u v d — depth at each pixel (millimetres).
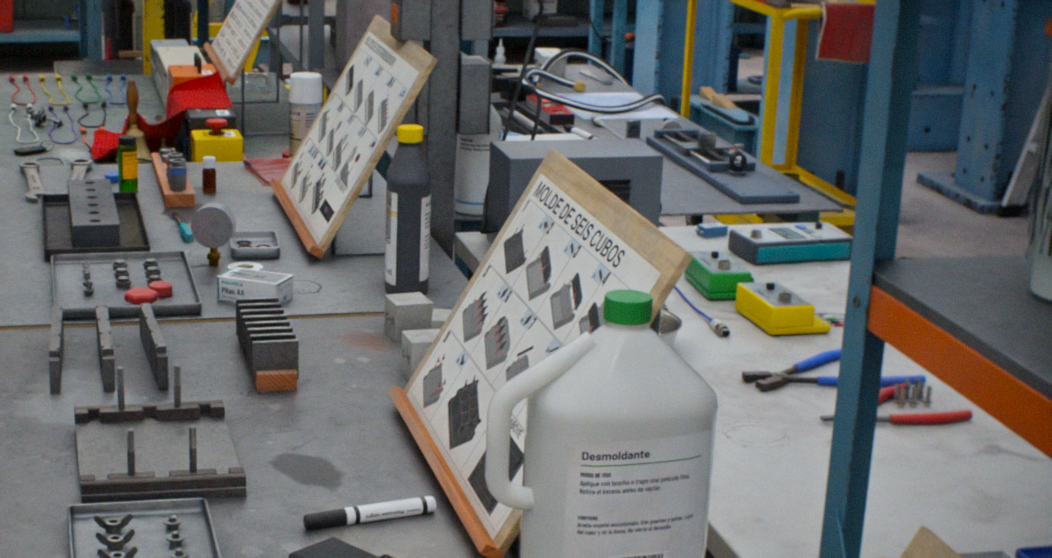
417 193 2539
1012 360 1282
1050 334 1337
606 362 1575
